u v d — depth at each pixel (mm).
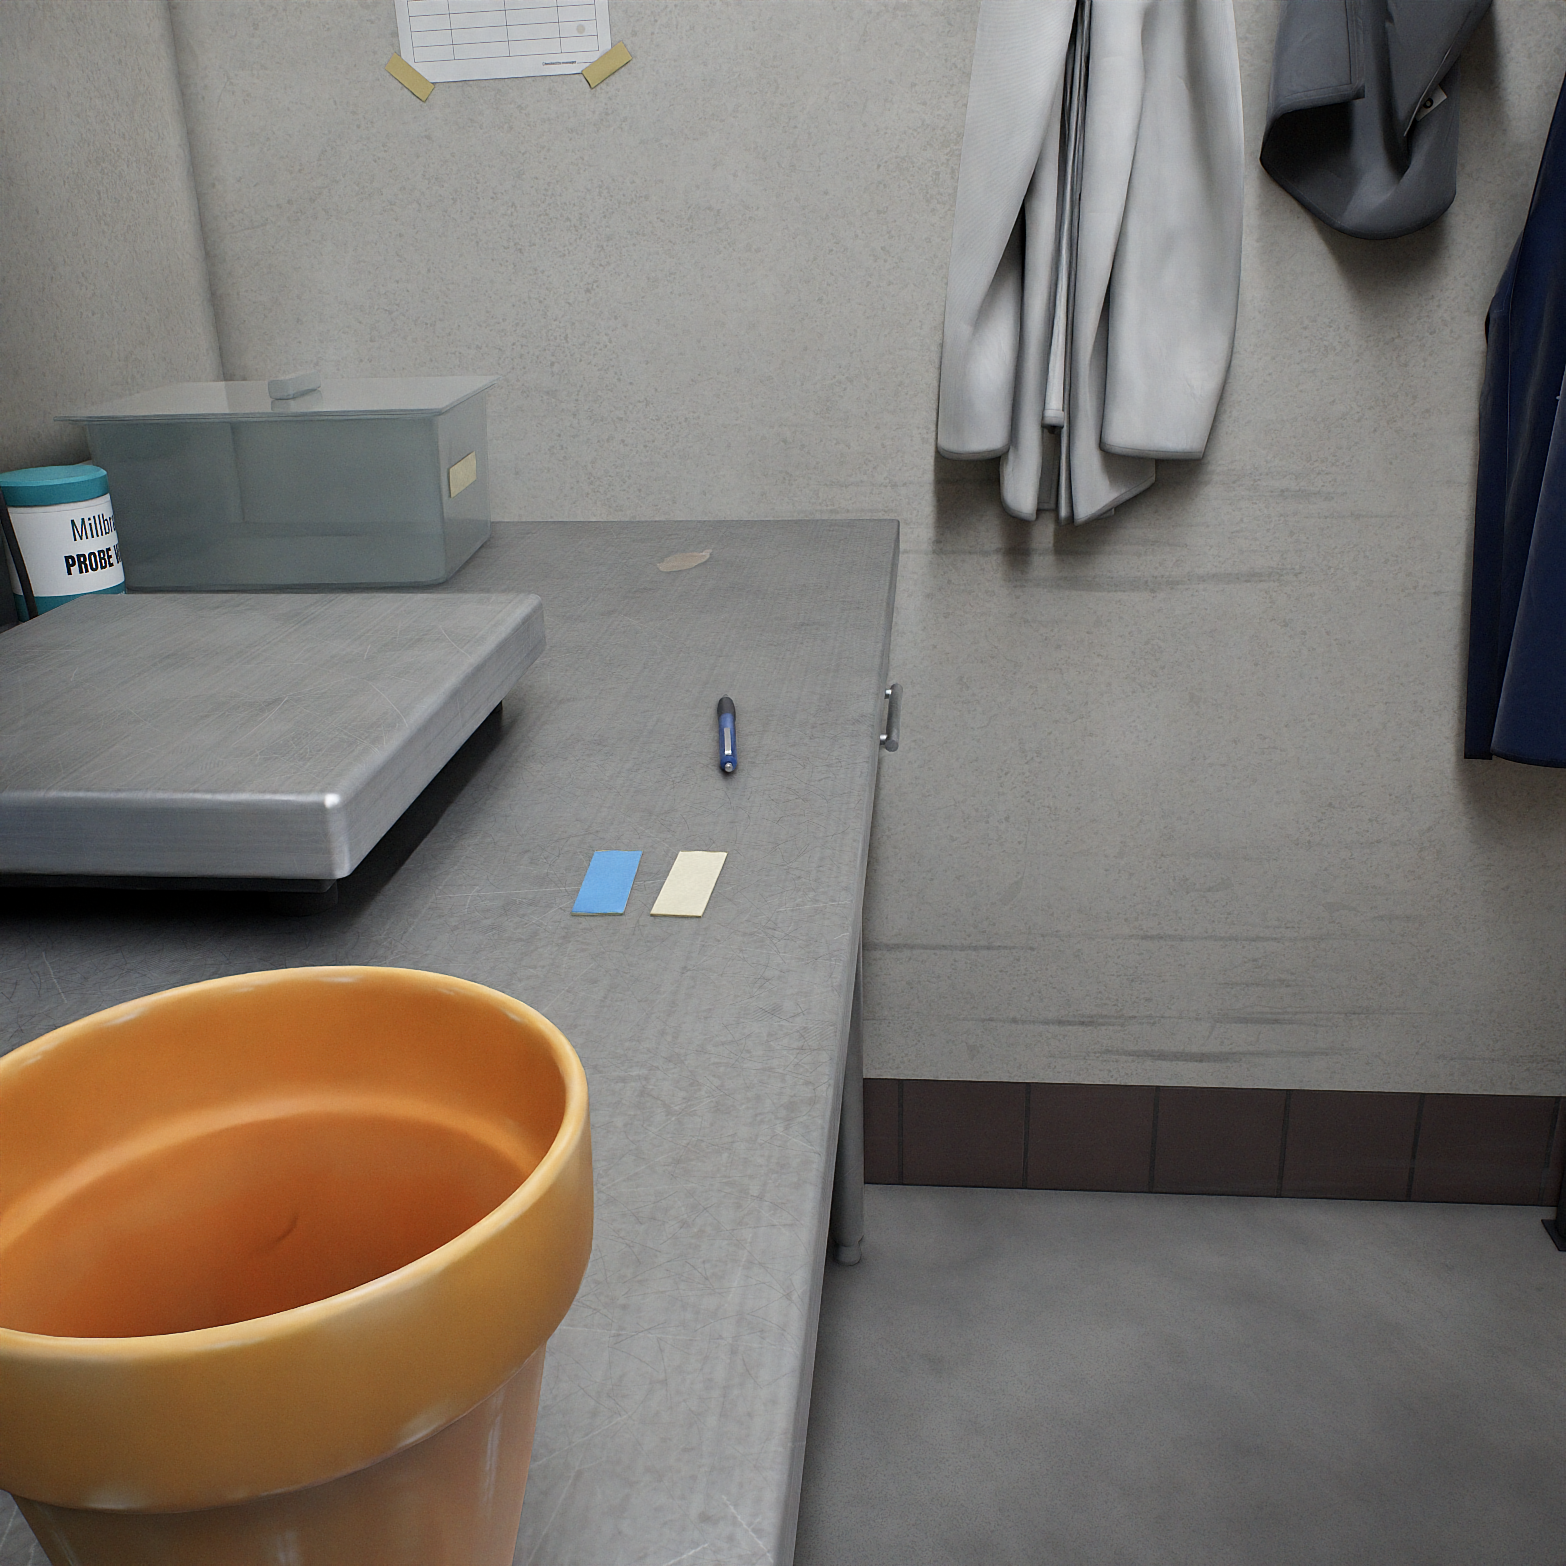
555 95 1577
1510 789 1744
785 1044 603
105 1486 268
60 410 1392
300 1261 395
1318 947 1833
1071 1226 1914
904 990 1902
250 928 713
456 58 1573
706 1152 536
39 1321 345
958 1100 1950
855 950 734
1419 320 1579
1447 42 1372
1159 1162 1955
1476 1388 1640
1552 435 1533
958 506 1688
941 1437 1593
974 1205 1958
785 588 1318
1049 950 1865
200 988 380
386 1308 272
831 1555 1457
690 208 1604
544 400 1687
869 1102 1962
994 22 1416
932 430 1661
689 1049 601
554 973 664
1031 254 1492
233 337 1693
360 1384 273
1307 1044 1879
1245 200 1554
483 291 1652
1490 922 1802
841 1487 1534
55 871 699
